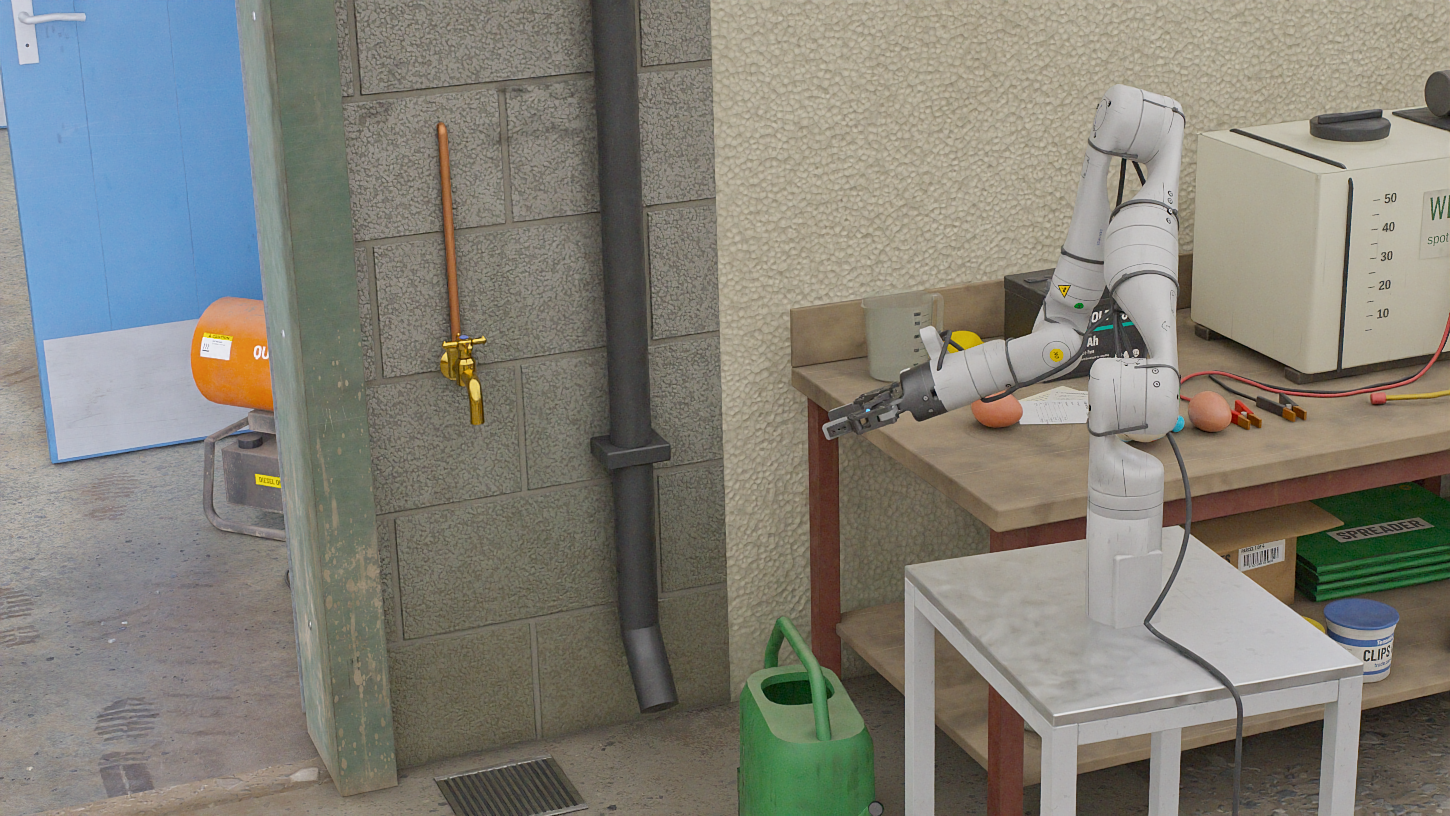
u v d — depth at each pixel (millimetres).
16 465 5347
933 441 3502
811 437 3879
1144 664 2783
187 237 5301
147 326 5322
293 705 4126
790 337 3848
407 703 3853
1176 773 3283
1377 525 4137
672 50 3687
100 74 5119
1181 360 3836
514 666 3906
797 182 3839
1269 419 3551
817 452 3866
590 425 3827
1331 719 2798
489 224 3661
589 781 3827
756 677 3555
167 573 4715
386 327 3648
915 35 3840
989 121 3938
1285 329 3710
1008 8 3888
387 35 3512
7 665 4320
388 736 3799
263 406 4871
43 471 5304
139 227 5251
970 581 3033
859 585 4114
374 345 3652
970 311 3950
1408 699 3685
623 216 3653
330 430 3608
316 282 3530
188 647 4372
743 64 3743
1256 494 3422
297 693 4172
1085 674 2762
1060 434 3515
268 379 4797
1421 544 4051
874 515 4083
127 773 3901
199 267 5332
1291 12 4096
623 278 3685
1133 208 2940
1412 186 3643
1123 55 3996
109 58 5117
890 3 3806
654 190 3746
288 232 3511
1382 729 3919
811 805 3362
